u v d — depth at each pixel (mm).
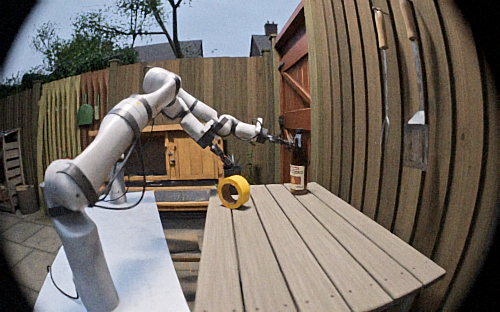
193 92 2495
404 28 464
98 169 372
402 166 570
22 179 2286
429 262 376
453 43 308
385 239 532
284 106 2073
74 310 328
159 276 531
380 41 516
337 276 414
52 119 2319
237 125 1131
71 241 320
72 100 2326
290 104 1882
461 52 290
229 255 527
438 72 380
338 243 552
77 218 362
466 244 303
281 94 2086
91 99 2369
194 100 1073
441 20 323
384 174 660
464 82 304
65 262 500
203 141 968
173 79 624
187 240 1812
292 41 1678
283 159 2175
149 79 610
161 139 2425
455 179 361
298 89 1588
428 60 409
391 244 500
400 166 571
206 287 402
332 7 855
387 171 641
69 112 2350
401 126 554
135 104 493
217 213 802
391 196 610
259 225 698
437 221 404
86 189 336
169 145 1968
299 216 755
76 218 360
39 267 1174
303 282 409
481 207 274
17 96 2151
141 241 715
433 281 318
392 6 488
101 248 384
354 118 838
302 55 1436
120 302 403
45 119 2299
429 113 443
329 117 1049
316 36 1081
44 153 2369
